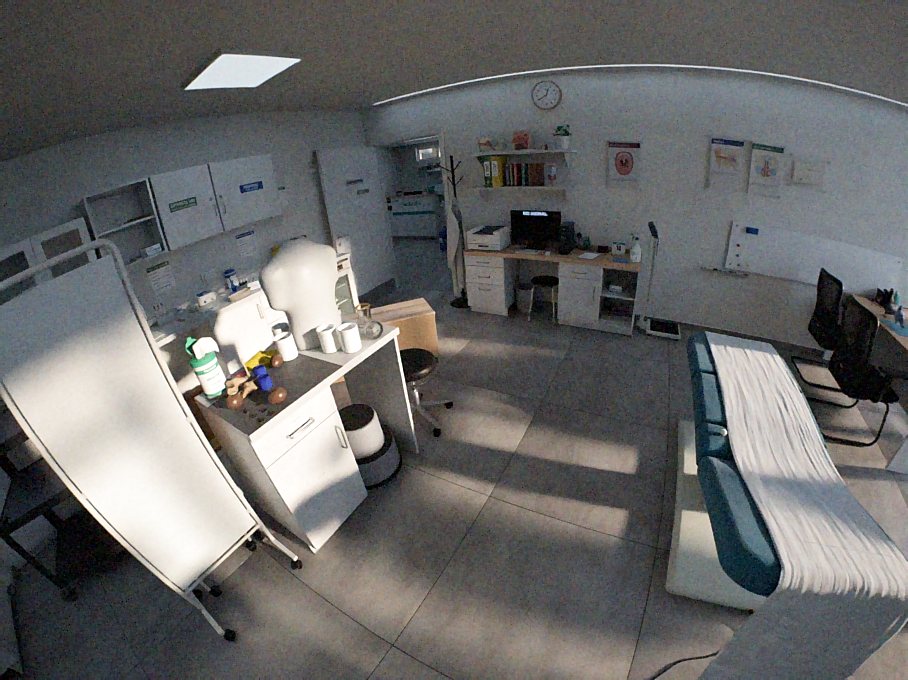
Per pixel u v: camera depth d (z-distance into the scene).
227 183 2.452
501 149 3.206
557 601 1.293
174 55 1.111
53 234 1.351
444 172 3.767
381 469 1.957
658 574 1.294
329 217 3.688
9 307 0.556
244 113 2.617
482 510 1.785
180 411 1.113
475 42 1.843
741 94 1.910
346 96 2.930
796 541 0.580
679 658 0.945
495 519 1.725
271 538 1.563
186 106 1.899
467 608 1.322
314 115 3.290
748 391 1.380
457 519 1.751
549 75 2.684
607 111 2.619
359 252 4.213
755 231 2.378
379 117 3.780
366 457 1.937
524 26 1.568
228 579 1.453
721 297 2.877
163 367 1.029
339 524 1.647
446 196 3.915
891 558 0.410
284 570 1.520
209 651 1.105
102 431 0.855
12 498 1.030
